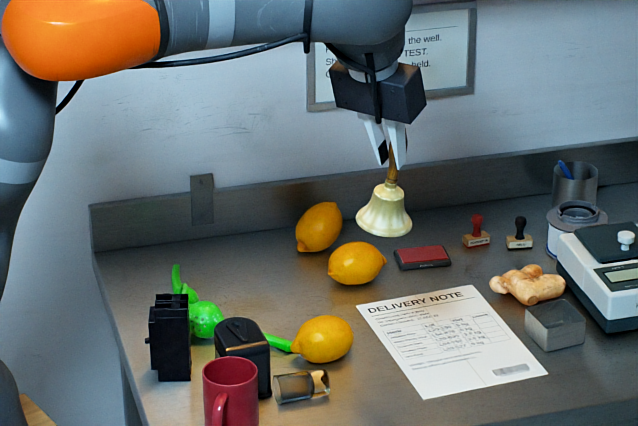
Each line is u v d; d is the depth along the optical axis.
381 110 2.327
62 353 3.110
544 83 3.122
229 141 3.006
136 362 2.694
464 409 2.574
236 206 3.045
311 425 2.538
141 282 2.919
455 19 3.008
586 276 2.794
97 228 2.991
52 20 2.008
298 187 3.061
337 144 3.066
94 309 3.086
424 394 2.608
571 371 2.665
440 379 2.645
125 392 3.081
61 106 2.215
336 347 2.656
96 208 2.974
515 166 3.162
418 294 2.877
